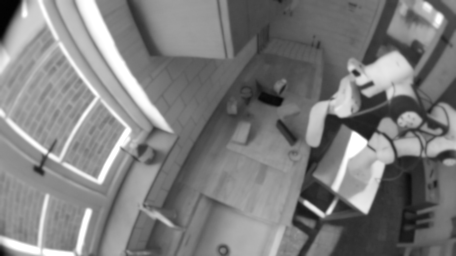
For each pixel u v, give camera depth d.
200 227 0.824
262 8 0.361
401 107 0.284
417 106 0.254
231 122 0.914
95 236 0.382
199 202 0.739
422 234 1.036
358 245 1.262
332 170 0.879
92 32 0.209
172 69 0.512
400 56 0.248
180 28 0.283
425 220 1.090
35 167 0.130
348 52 1.284
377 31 0.934
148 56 0.389
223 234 0.841
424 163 1.192
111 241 0.413
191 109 0.730
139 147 0.516
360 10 0.839
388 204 1.439
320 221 1.435
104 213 0.450
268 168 0.778
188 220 0.666
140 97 0.471
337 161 0.905
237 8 0.253
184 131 0.731
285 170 0.768
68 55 0.185
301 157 0.801
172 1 0.217
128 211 0.489
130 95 0.488
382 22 0.830
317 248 1.302
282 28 1.349
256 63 1.202
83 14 0.142
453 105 0.719
